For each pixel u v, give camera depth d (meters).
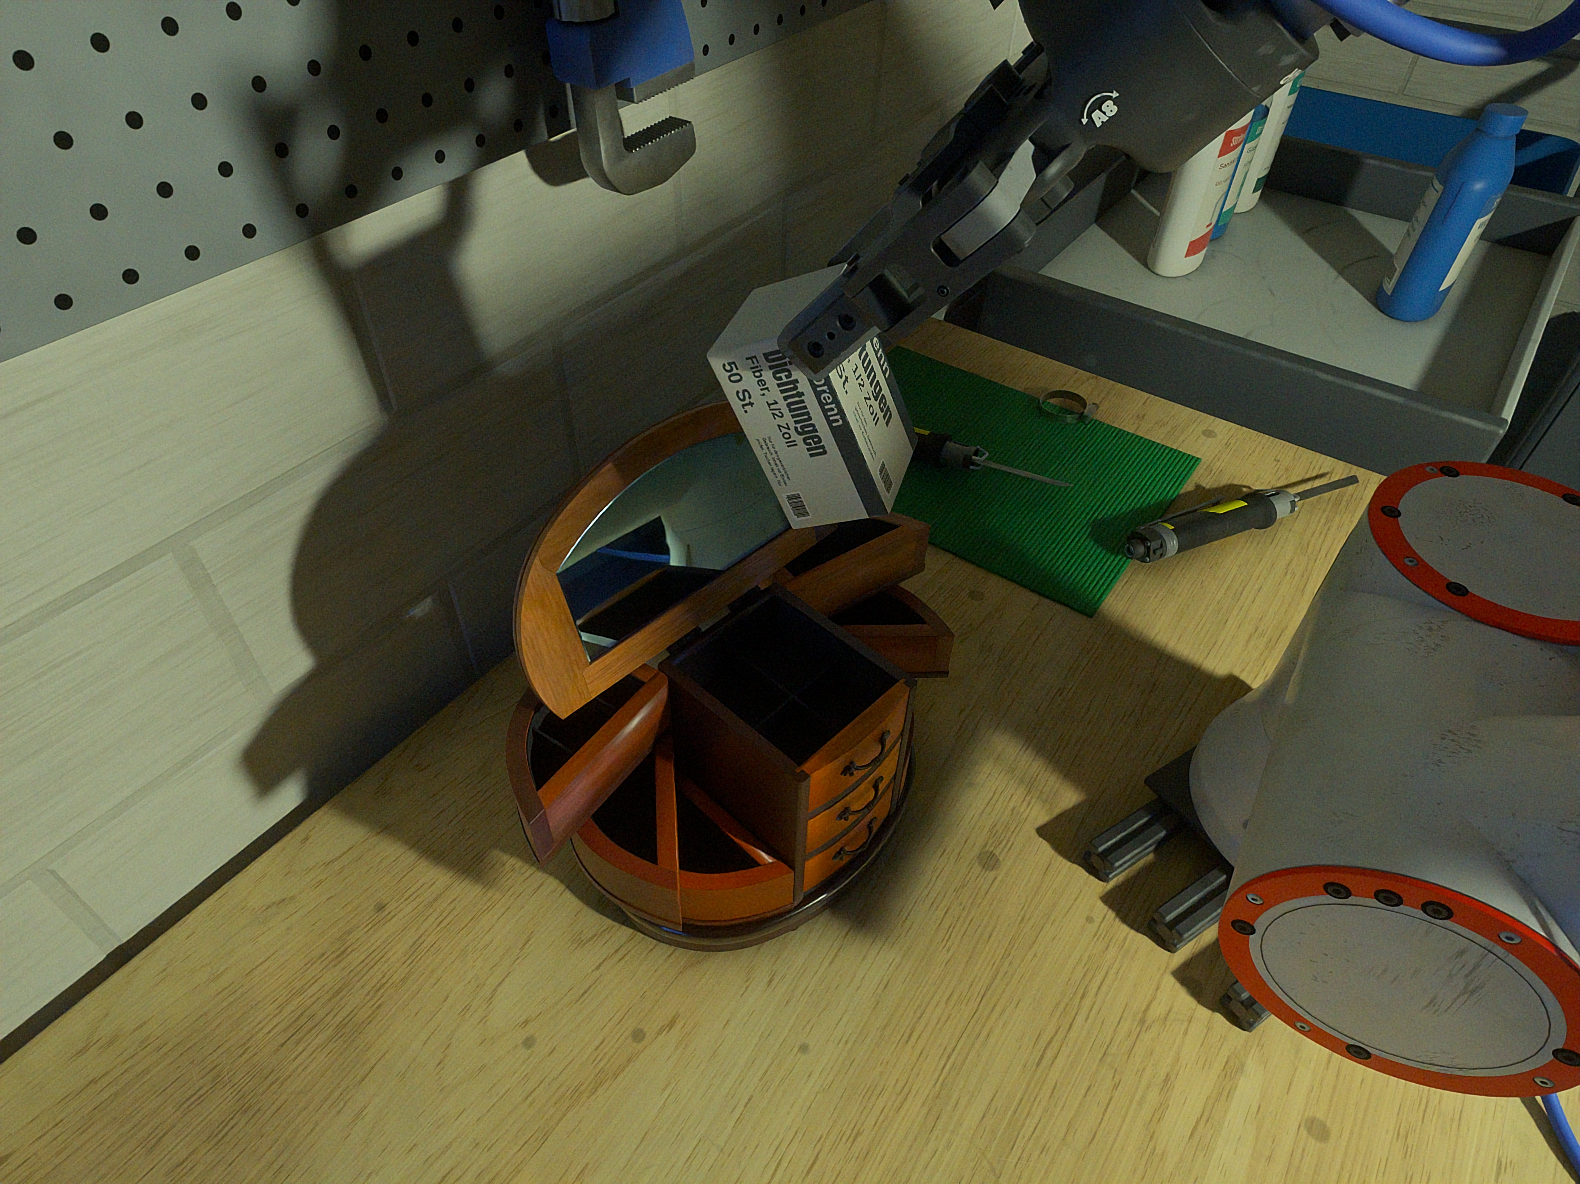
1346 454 0.931
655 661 0.698
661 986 0.536
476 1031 0.518
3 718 0.450
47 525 0.430
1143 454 0.874
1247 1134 0.492
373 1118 0.489
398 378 0.546
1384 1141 0.492
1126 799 0.626
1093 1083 0.506
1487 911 0.321
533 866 0.584
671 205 0.669
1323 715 0.409
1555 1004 0.329
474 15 0.468
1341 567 0.478
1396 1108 0.503
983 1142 0.486
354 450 0.543
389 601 0.611
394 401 0.551
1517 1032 0.345
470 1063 0.507
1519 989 0.333
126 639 0.481
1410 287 1.063
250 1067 0.505
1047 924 0.566
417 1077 0.502
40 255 0.368
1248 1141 0.490
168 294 0.409
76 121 0.360
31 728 0.463
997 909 0.571
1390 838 0.345
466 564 0.655
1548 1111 0.498
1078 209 1.177
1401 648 0.412
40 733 0.467
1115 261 1.178
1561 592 0.422
